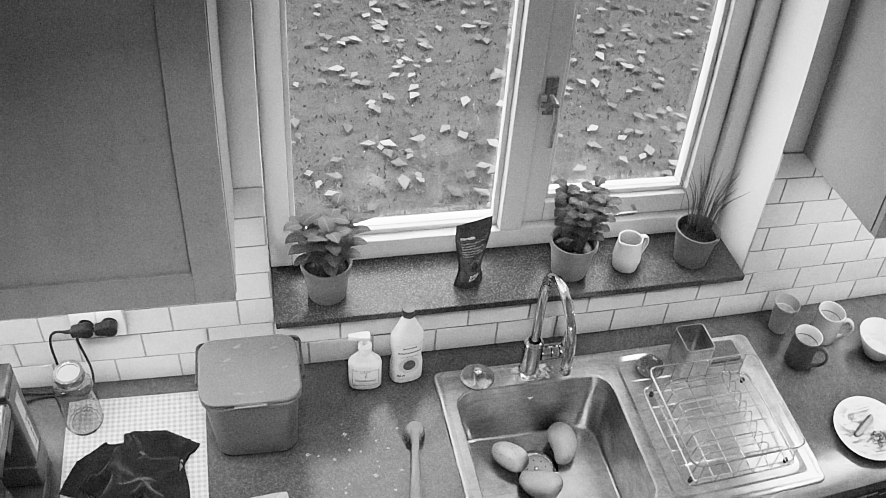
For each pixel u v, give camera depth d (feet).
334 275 6.357
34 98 3.883
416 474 6.129
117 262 4.625
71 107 3.964
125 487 5.743
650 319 7.486
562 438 7.053
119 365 6.553
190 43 3.872
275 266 6.980
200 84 4.021
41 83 3.843
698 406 6.885
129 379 6.674
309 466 6.215
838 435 6.681
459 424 6.595
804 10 6.017
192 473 6.073
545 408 7.184
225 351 6.124
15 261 4.465
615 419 6.944
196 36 3.856
